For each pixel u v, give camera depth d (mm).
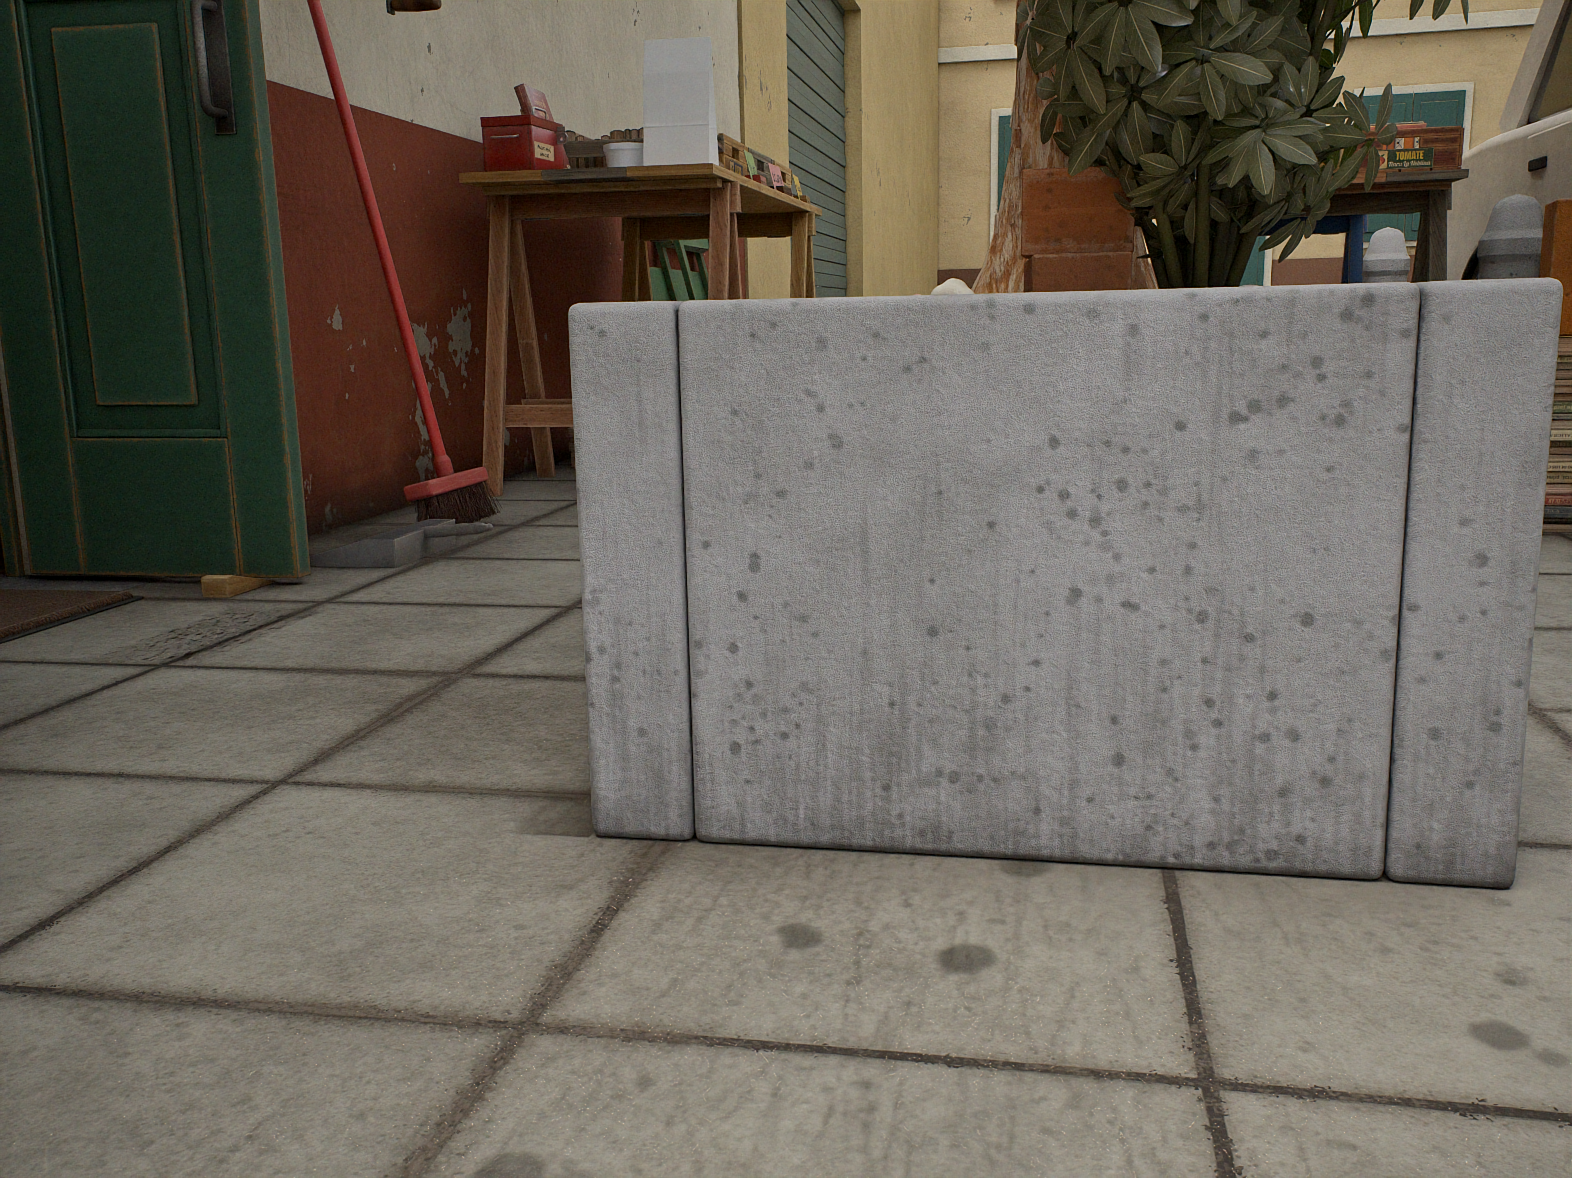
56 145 2247
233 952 961
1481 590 983
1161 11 1285
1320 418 982
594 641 1119
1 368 2380
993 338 1015
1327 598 1004
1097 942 947
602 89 4612
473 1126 747
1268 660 1020
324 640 1899
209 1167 718
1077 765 1062
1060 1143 721
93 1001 897
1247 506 1003
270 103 2689
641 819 1140
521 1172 706
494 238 3466
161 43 2182
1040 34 1403
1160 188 1428
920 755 1084
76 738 1471
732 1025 845
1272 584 1009
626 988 895
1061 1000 869
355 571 2425
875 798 1098
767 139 7066
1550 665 1644
